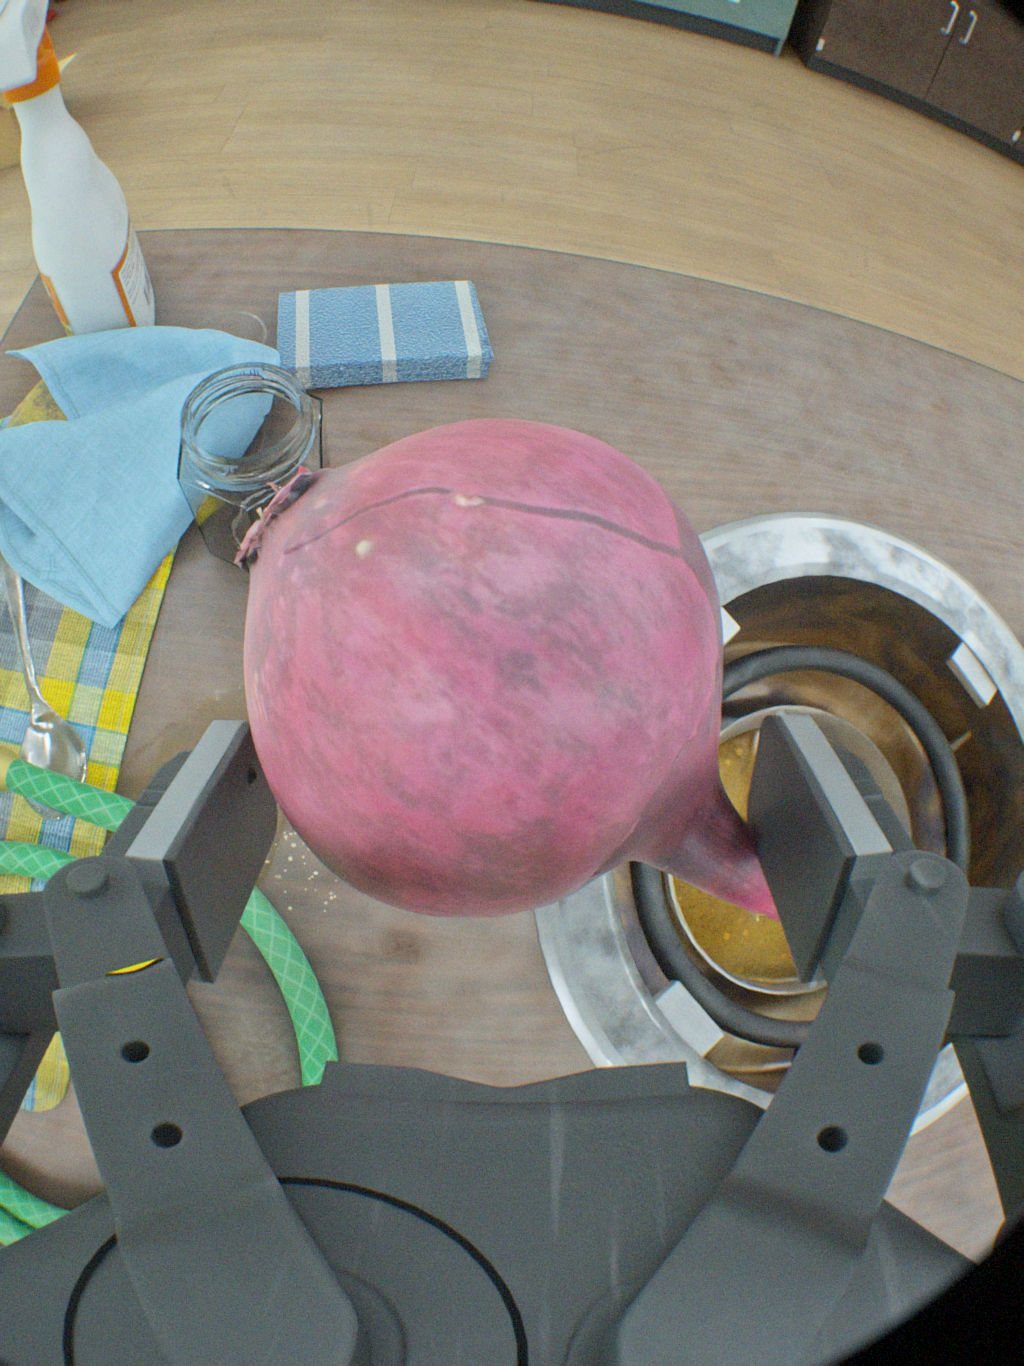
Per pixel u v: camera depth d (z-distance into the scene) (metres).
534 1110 0.052
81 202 0.353
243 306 0.493
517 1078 0.318
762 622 0.493
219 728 0.114
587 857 0.089
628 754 0.084
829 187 1.732
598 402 0.464
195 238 0.524
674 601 0.087
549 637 0.081
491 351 0.459
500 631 0.080
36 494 0.406
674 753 0.090
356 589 0.085
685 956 0.385
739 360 0.485
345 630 0.085
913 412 0.478
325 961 0.339
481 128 1.725
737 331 0.496
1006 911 0.063
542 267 0.513
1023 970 0.057
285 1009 0.329
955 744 0.434
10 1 0.242
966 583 0.421
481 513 0.085
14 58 0.250
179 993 0.058
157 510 0.402
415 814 0.083
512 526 0.085
